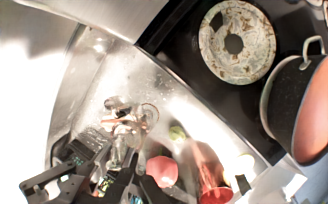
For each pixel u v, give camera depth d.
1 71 0.076
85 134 0.357
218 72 0.273
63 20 0.134
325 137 0.175
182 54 0.274
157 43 0.248
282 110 0.203
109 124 0.290
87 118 0.338
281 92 0.211
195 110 0.298
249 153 0.318
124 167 0.108
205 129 0.309
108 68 0.290
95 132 0.349
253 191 0.430
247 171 0.329
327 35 0.184
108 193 0.070
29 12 0.074
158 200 0.076
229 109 0.299
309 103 0.163
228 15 0.251
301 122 0.175
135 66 0.282
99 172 0.107
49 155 0.305
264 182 0.411
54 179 0.072
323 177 1.396
